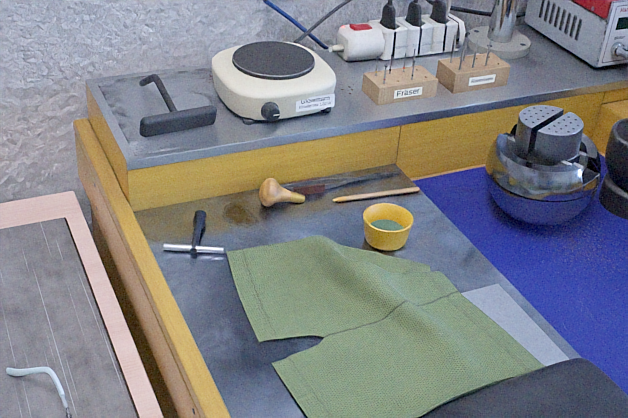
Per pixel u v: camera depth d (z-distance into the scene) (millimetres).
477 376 796
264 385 776
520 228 1052
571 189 977
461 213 1071
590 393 742
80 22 1098
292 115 1034
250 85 1010
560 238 1040
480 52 1243
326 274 900
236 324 840
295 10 1216
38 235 990
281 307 861
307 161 1050
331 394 769
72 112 1158
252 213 996
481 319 865
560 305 936
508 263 992
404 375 795
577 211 1005
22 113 1130
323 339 828
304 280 898
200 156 981
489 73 1141
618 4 1163
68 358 834
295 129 1027
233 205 1006
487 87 1152
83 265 955
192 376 760
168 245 925
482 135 1148
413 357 815
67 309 891
